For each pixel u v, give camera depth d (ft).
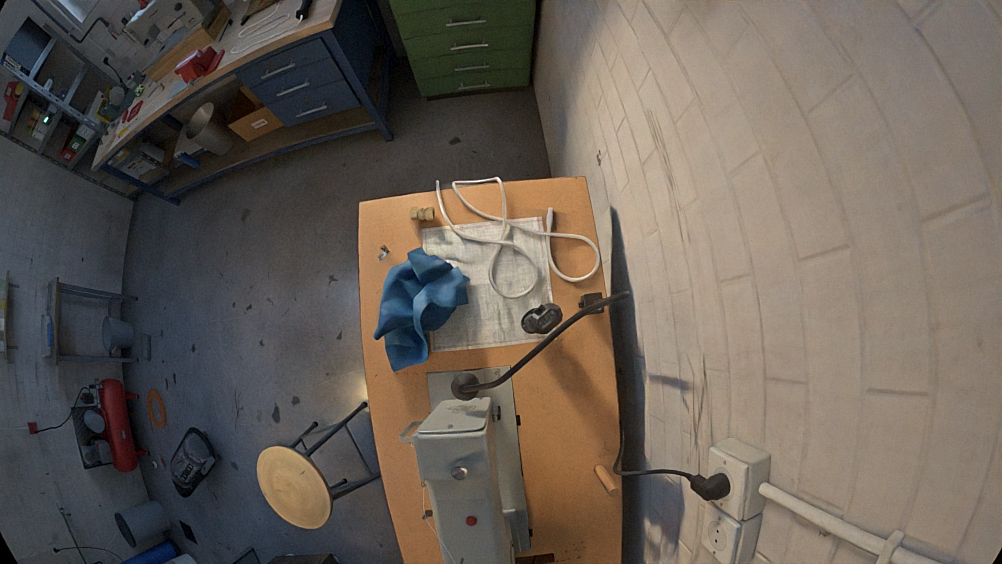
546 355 2.144
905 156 0.301
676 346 1.699
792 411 0.768
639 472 1.261
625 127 2.031
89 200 3.365
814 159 0.631
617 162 2.300
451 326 2.175
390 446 2.024
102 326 3.685
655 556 1.704
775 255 0.885
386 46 4.927
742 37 0.758
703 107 1.145
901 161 0.318
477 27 3.660
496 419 1.622
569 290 2.221
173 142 4.951
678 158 1.459
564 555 1.849
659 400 1.927
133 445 3.552
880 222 0.425
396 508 1.929
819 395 0.651
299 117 3.978
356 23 3.564
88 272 3.448
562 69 3.311
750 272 1.036
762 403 0.943
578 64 2.720
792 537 0.577
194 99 4.477
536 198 2.341
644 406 2.183
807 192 0.690
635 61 1.641
